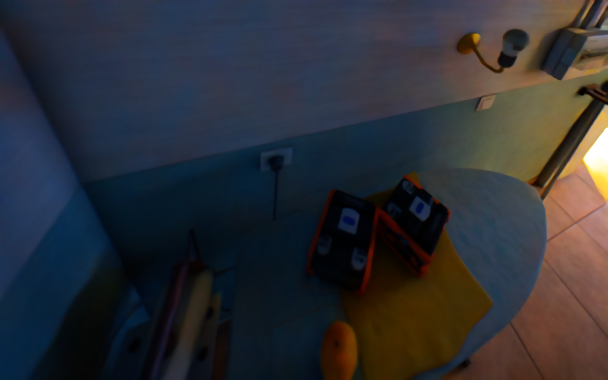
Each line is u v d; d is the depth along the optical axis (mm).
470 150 1063
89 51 378
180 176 546
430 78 730
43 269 389
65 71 378
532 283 611
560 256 1285
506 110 1020
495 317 547
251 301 526
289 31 489
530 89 1016
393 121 755
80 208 465
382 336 502
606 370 946
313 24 502
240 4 431
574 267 1247
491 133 1066
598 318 1080
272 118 572
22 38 341
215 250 710
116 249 571
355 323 514
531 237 708
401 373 462
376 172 852
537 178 1651
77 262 458
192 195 584
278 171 660
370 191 778
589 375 930
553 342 998
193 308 482
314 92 585
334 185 791
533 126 1216
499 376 904
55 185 412
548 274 1208
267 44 484
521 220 749
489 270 624
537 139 1324
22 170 357
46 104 388
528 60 904
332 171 752
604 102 1159
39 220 383
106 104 421
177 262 503
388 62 634
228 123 533
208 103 493
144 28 392
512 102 1007
